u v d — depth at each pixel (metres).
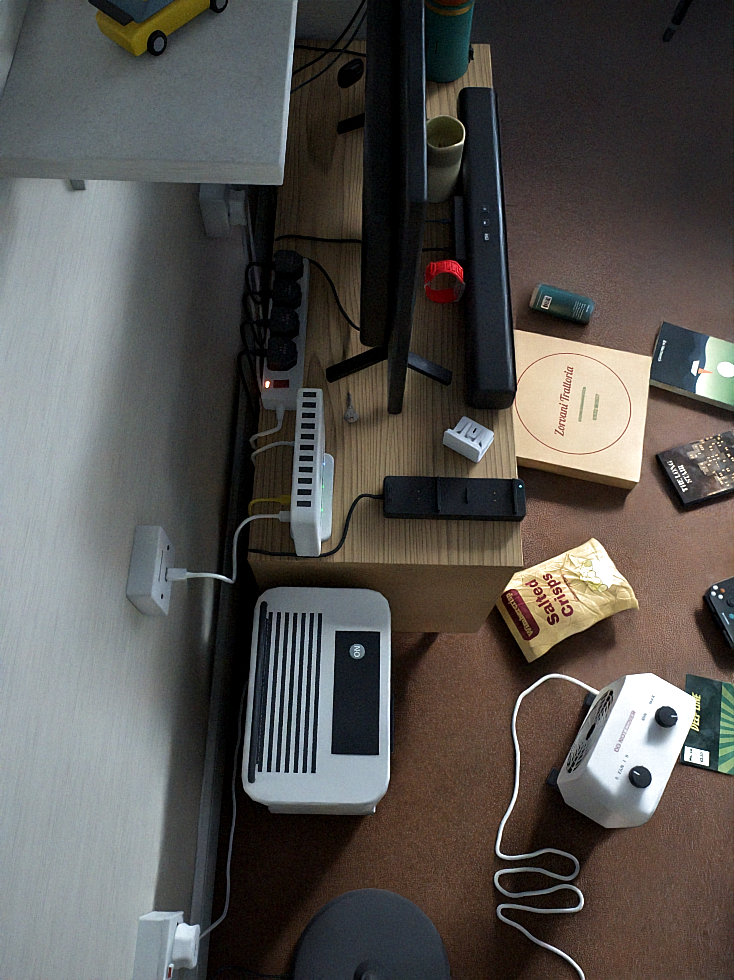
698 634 1.629
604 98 2.249
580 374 1.825
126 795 0.905
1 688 0.576
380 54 1.052
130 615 0.903
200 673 1.326
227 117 0.548
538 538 1.708
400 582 1.240
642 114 2.226
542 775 1.513
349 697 1.105
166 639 1.079
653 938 1.406
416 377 1.271
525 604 1.602
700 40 2.353
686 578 1.677
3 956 0.591
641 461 1.787
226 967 1.324
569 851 1.461
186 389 1.165
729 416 1.838
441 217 1.406
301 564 1.155
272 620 1.148
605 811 1.317
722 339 1.924
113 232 0.807
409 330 0.985
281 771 1.065
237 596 1.624
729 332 1.933
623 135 2.192
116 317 0.824
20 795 0.614
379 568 1.178
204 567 1.338
